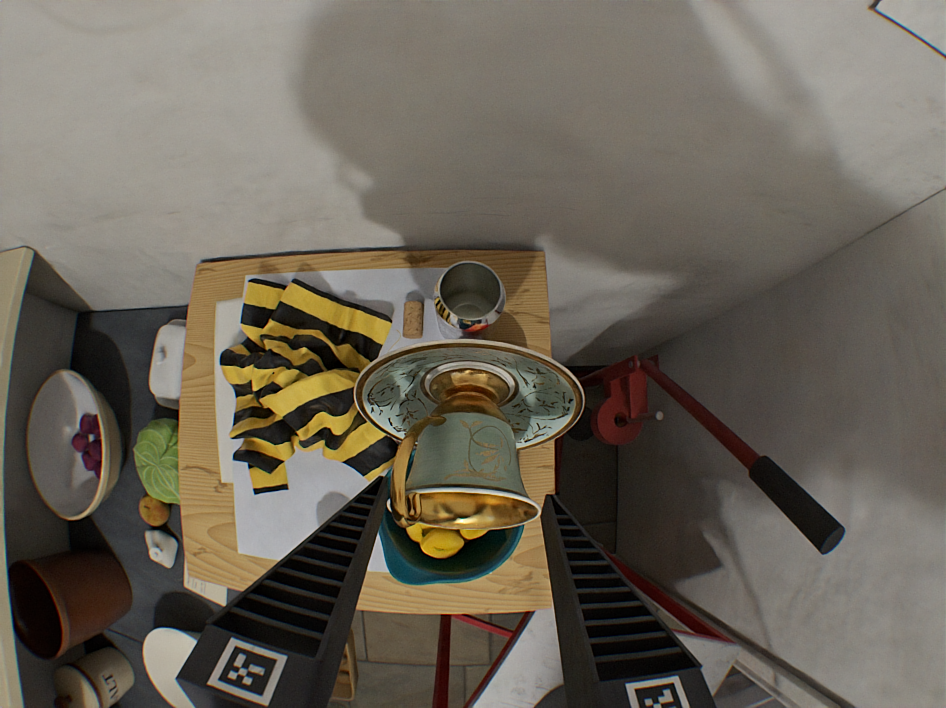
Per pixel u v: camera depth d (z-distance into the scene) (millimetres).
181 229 418
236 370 428
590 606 121
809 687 357
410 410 270
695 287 658
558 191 393
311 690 77
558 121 290
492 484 186
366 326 466
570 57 223
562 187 385
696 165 326
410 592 417
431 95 263
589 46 211
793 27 154
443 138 313
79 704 376
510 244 517
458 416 215
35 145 207
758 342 680
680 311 807
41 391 527
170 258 494
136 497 618
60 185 271
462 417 214
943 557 231
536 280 497
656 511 1086
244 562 415
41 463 515
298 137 295
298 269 494
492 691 463
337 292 488
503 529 395
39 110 176
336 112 272
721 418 805
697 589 791
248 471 440
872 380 387
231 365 429
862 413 402
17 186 247
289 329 458
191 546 414
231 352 430
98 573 500
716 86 225
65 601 391
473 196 405
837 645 343
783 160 290
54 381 541
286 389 377
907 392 322
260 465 396
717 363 832
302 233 466
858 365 417
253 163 320
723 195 369
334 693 1106
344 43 206
